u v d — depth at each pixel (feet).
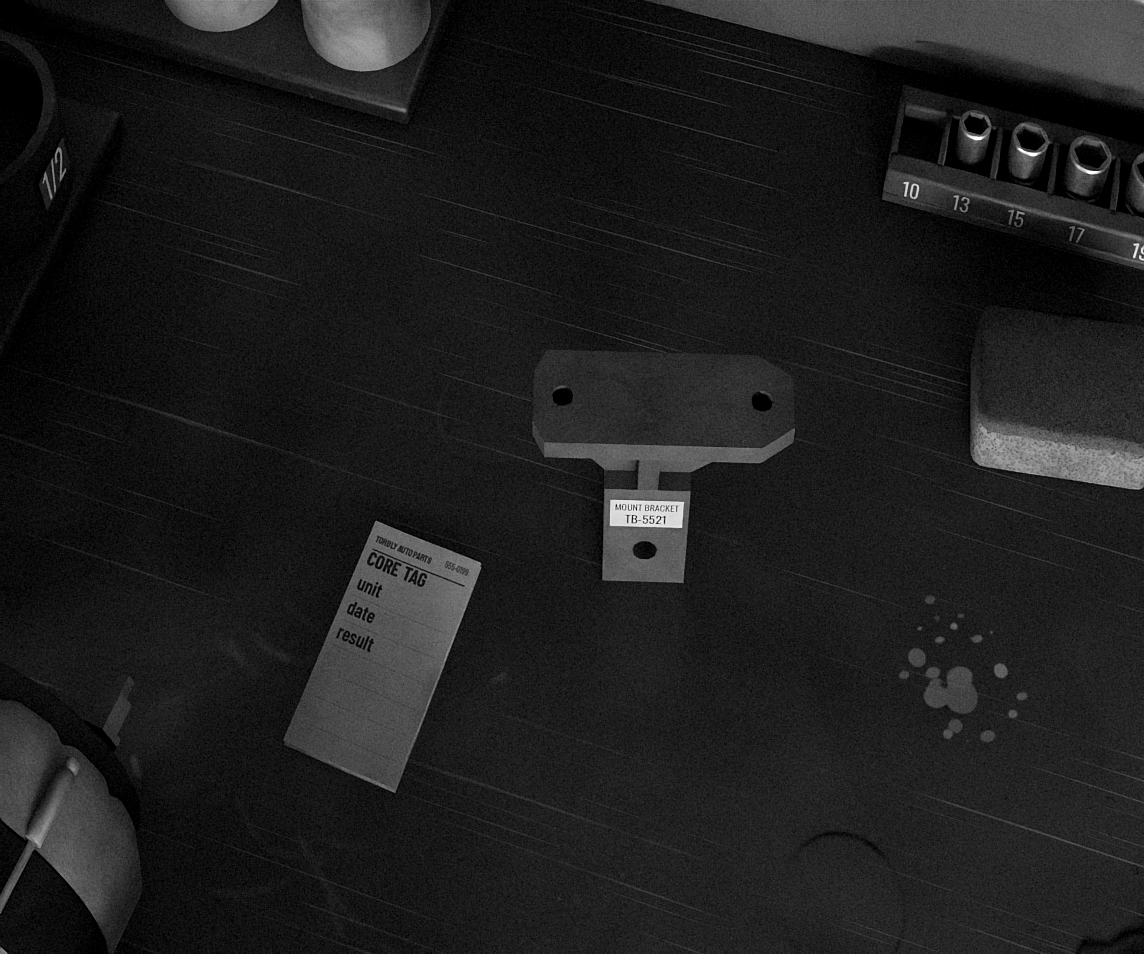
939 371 3.061
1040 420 2.875
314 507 2.919
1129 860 2.607
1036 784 2.668
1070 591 2.839
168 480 2.946
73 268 3.177
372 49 3.339
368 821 2.638
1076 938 2.547
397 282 3.161
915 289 3.153
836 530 2.897
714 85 3.409
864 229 3.224
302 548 2.879
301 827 2.633
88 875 2.214
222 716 2.726
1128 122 3.348
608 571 2.832
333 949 2.538
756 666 2.770
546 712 2.729
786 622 2.810
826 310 3.129
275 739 2.706
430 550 2.864
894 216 3.240
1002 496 2.931
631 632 2.800
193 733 2.711
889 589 2.840
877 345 3.090
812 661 2.774
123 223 3.231
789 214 3.243
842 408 3.021
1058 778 2.673
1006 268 3.178
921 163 3.217
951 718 2.724
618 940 2.545
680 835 2.627
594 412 2.603
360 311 3.128
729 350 3.084
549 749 2.698
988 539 2.888
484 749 2.697
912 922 2.559
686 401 2.613
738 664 2.772
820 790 2.663
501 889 2.584
